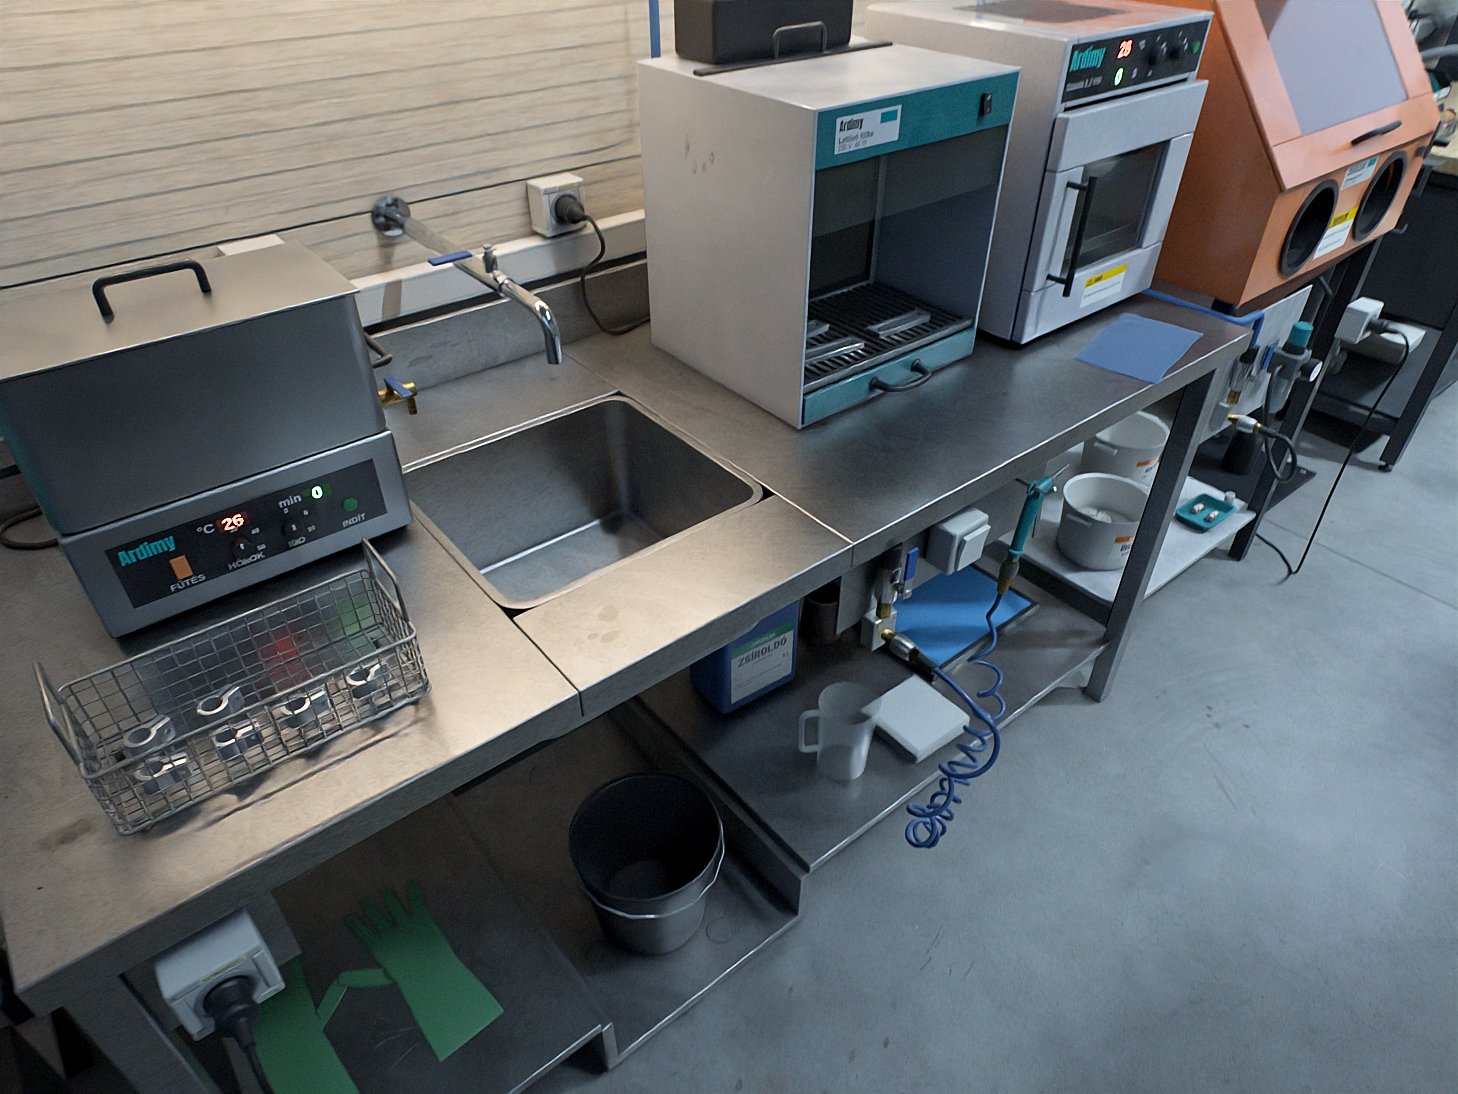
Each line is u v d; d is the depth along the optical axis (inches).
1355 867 70.44
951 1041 60.28
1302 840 72.33
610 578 41.65
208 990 30.44
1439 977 63.68
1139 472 97.37
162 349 33.72
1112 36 51.69
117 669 37.10
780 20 50.54
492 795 73.20
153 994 31.61
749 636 69.11
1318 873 70.03
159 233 46.53
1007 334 59.84
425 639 38.49
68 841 30.78
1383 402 114.88
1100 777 77.12
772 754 69.95
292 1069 52.03
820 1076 58.57
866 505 46.19
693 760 70.49
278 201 49.24
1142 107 55.19
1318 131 63.65
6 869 29.95
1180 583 97.05
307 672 35.95
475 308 55.47
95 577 36.05
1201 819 73.85
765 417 53.11
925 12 56.67
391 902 60.15
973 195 54.50
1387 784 76.59
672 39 59.14
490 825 71.00
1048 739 80.35
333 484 40.47
